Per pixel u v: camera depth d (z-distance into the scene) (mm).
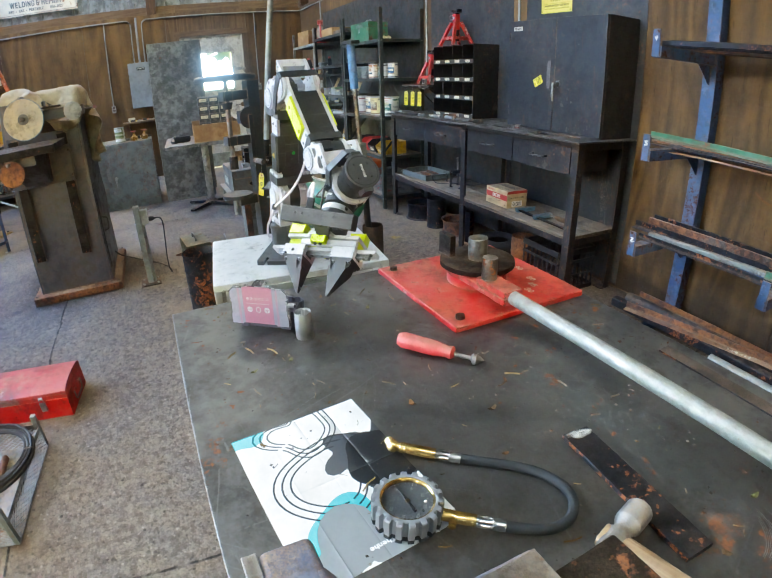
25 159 2305
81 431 1846
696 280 2450
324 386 677
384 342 782
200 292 2789
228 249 1223
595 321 824
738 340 2179
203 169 5557
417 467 532
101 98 6306
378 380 687
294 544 222
